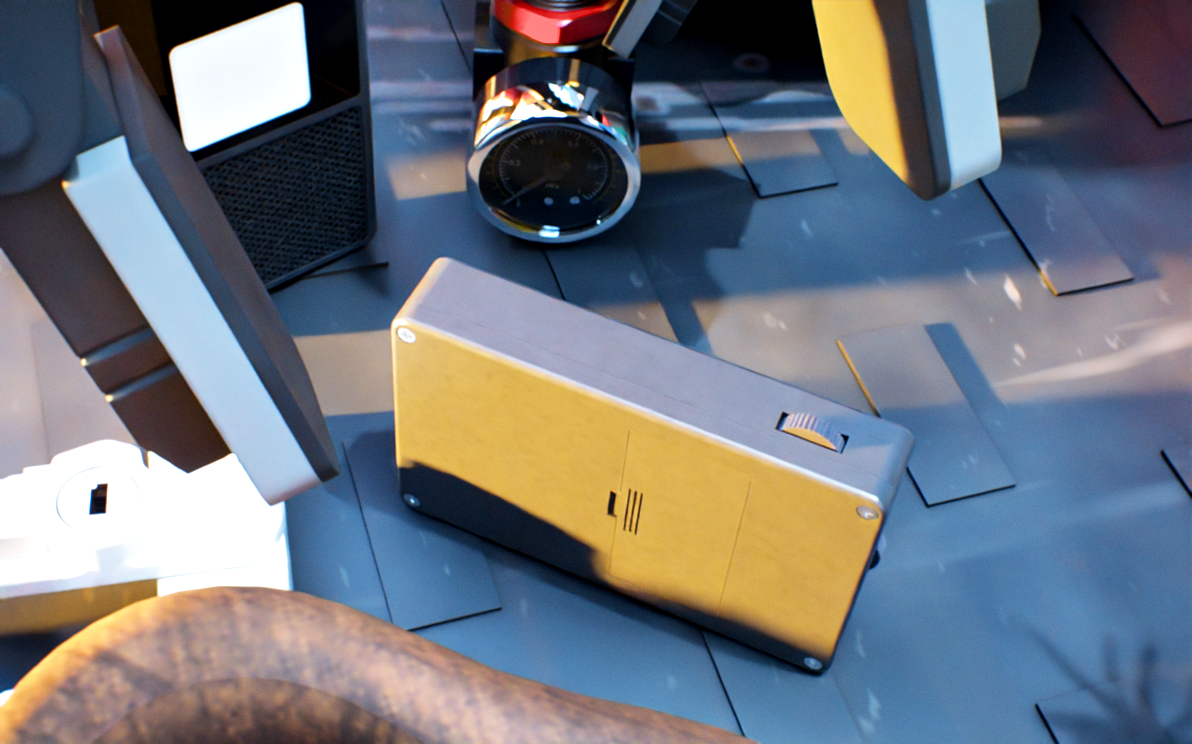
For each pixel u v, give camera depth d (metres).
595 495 0.300
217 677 0.106
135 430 0.130
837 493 0.270
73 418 0.339
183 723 0.106
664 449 0.281
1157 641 0.329
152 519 0.294
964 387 0.369
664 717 0.108
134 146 0.113
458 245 0.384
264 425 0.129
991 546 0.340
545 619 0.319
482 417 0.296
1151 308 0.390
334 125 0.343
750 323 0.376
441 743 0.105
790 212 0.401
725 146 0.415
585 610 0.321
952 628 0.326
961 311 0.384
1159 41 0.457
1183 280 0.398
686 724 0.107
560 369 0.281
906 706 0.314
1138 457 0.360
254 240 0.351
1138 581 0.338
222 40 0.307
